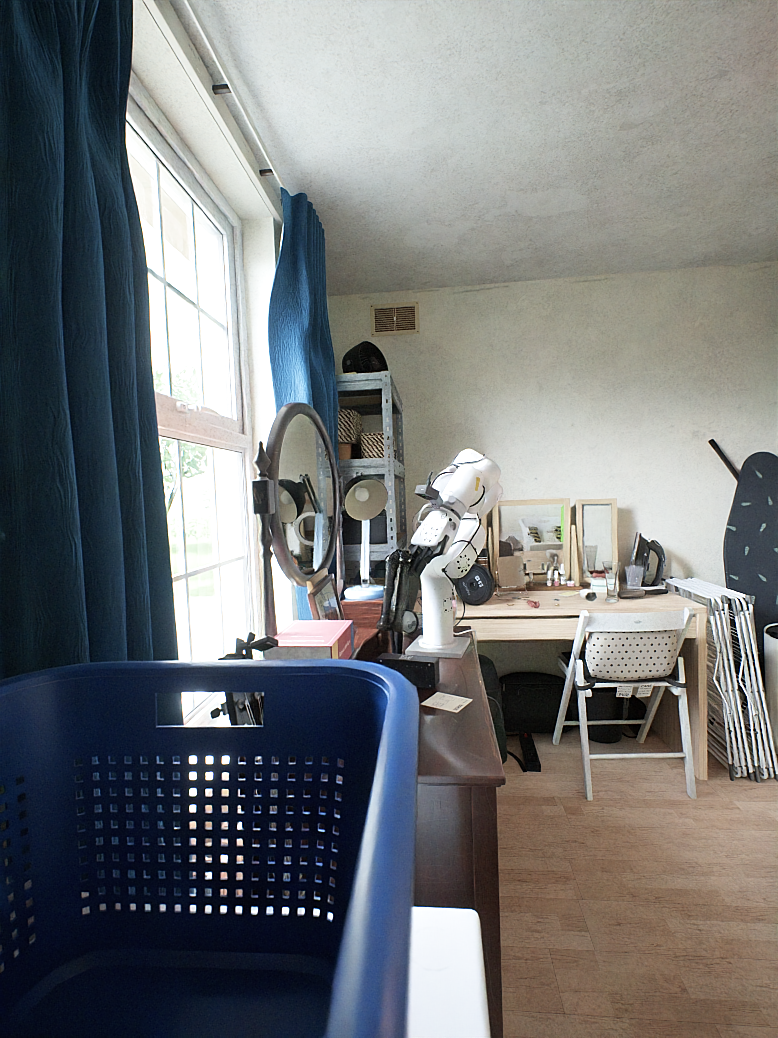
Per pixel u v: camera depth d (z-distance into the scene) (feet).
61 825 1.583
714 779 7.220
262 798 1.585
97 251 2.198
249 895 1.561
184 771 1.612
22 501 1.991
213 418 5.406
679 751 7.786
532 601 7.603
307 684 1.607
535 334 8.938
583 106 4.890
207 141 4.848
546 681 8.779
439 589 5.174
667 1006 4.099
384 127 5.069
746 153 5.680
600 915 4.995
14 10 1.841
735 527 8.440
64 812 1.592
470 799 3.013
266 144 5.248
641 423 8.842
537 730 8.787
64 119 2.070
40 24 1.967
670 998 4.162
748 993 4.178
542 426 9.012
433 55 4.259
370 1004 0.525
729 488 8.756
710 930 4.781
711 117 5.101
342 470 7.081
